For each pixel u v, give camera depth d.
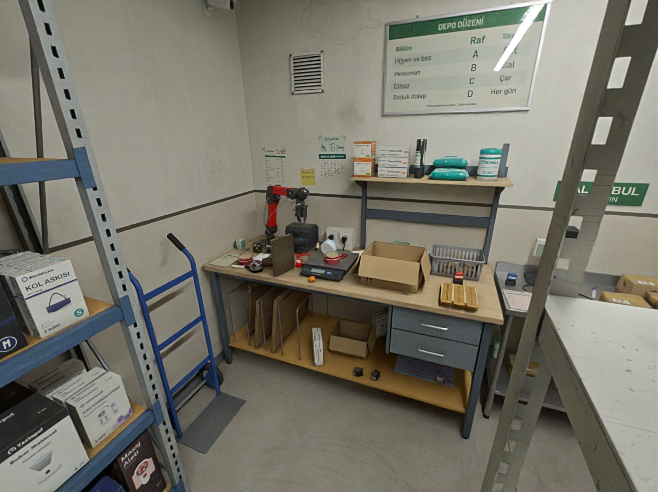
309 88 2.027
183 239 1.868
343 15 1.818
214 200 2.076
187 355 2.015
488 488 0.366
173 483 1.383
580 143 0.227
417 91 1.802
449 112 1.771
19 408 0.931
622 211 1.641
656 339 0.222
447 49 1.678
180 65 1.702
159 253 1.720
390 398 2.003
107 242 0.963
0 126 1.060
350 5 1.787
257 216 2.567
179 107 1.728
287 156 2.273
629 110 0.226
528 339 0.289
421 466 1.592
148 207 1.623
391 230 2.166
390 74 1.824
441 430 1.783
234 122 2.169
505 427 0.327
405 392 1.816
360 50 1.848
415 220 2.034
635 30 0.211
